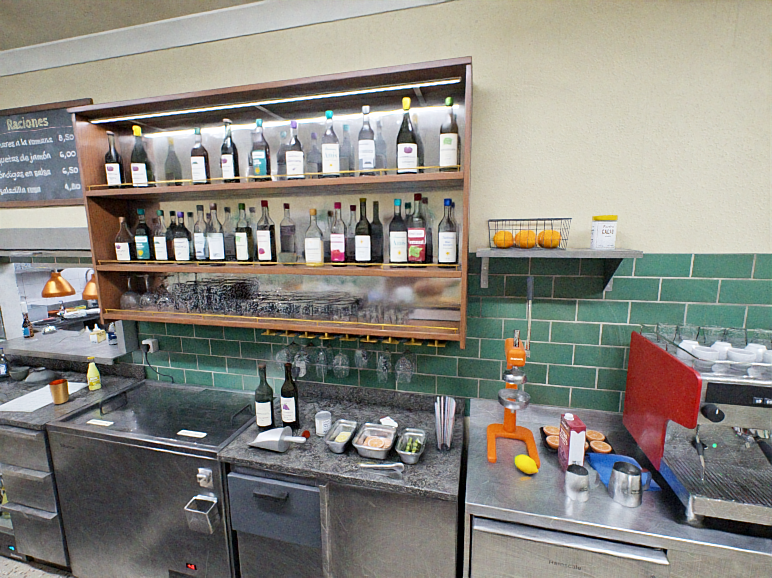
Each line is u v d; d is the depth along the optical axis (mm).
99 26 1816
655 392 1274
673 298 1479
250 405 1822
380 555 1354
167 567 1676
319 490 1340
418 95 1582
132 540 1707
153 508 1637
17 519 1888
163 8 1677
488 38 1496
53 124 2116
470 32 1509
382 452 1402
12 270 2562
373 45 1614
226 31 1755
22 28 1825
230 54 1789
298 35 1690
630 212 1469
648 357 1334
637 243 1480
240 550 1558
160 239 1888
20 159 2223
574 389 1633
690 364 1124
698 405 1041
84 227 2003
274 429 1559
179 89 1890
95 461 1684
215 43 1799
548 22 1435
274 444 1447
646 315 1513
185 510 1483
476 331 1702
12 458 1816
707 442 1208
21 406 1887
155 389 2137
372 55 1622
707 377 1040
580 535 1142
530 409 1677
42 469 1771
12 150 2227
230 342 2064
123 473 1649
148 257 1947
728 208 1385
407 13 1558
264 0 1628
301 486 1406
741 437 1098
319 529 1404
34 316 3978
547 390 1664
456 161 1477
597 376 1601
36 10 1680
